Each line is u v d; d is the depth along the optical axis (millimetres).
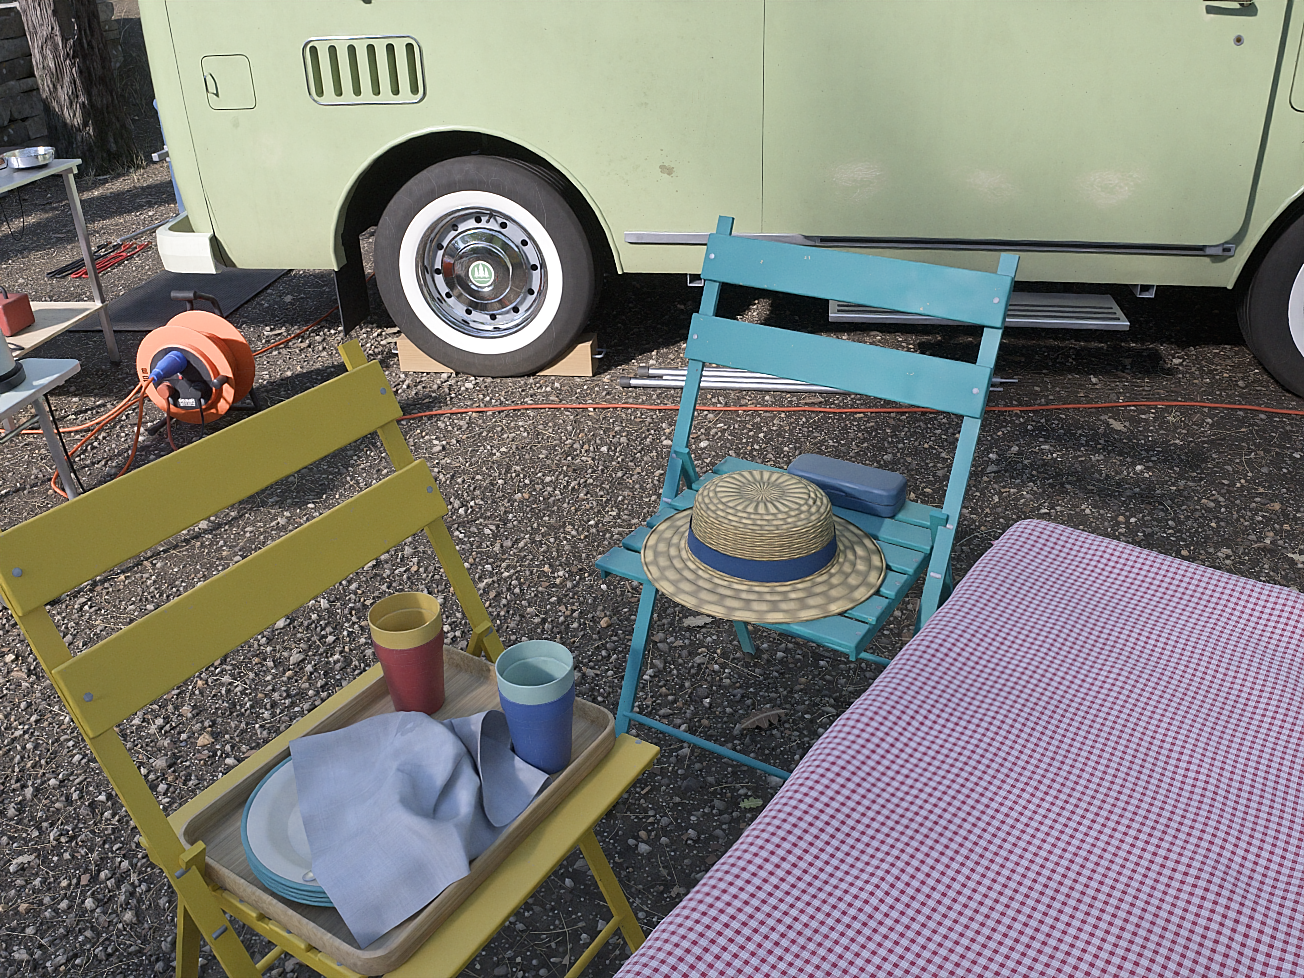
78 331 3721
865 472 1538
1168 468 2609
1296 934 594
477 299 3101
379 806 965
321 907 931
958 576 2214
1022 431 2812
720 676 1961
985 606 882
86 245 3222
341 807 1007
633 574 1402
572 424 2924
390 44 2737
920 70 2506
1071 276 2776
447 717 1153
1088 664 820
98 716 874
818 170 2651
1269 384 3043
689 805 1677
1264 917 606
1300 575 2185
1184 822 673
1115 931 605
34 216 5312
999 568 929
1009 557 943
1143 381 3080
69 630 2131
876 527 1488
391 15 2672
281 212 2969
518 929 1474
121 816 1667
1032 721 763
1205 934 600
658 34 2607
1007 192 2612
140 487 932
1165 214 2583
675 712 1877
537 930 1472
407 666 1110
